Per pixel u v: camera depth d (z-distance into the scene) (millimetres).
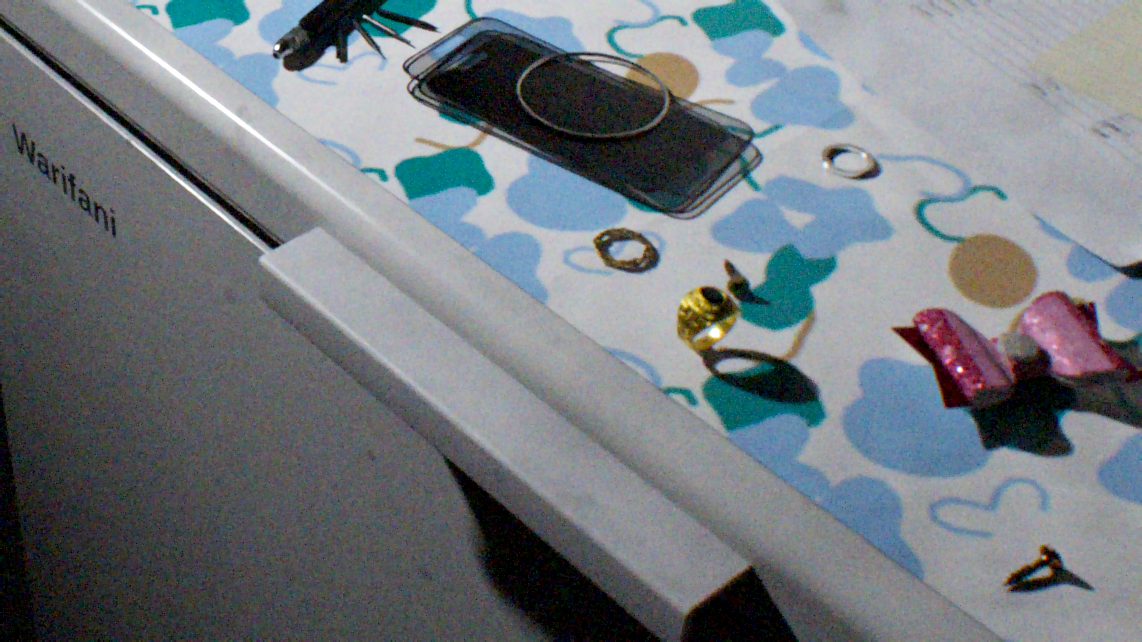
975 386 652
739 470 650
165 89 877
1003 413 666
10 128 1063
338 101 845
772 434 662
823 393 678
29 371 1189
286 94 851
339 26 891
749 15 891
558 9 902
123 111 922
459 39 884
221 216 884
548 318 719
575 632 757
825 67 852
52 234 1070
